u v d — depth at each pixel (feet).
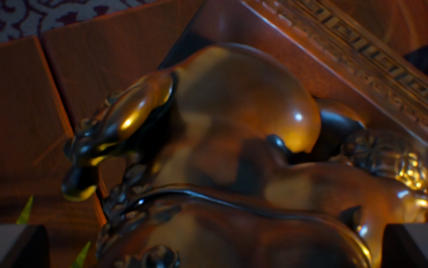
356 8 1.189
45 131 1.013
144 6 1.102
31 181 0.990
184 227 0.306
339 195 0.366
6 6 3.088
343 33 0.567
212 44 0.472
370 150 0.448
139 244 0.307
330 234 0.331
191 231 0.304
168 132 0.426
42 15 3.115
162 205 0.319
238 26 0.495
